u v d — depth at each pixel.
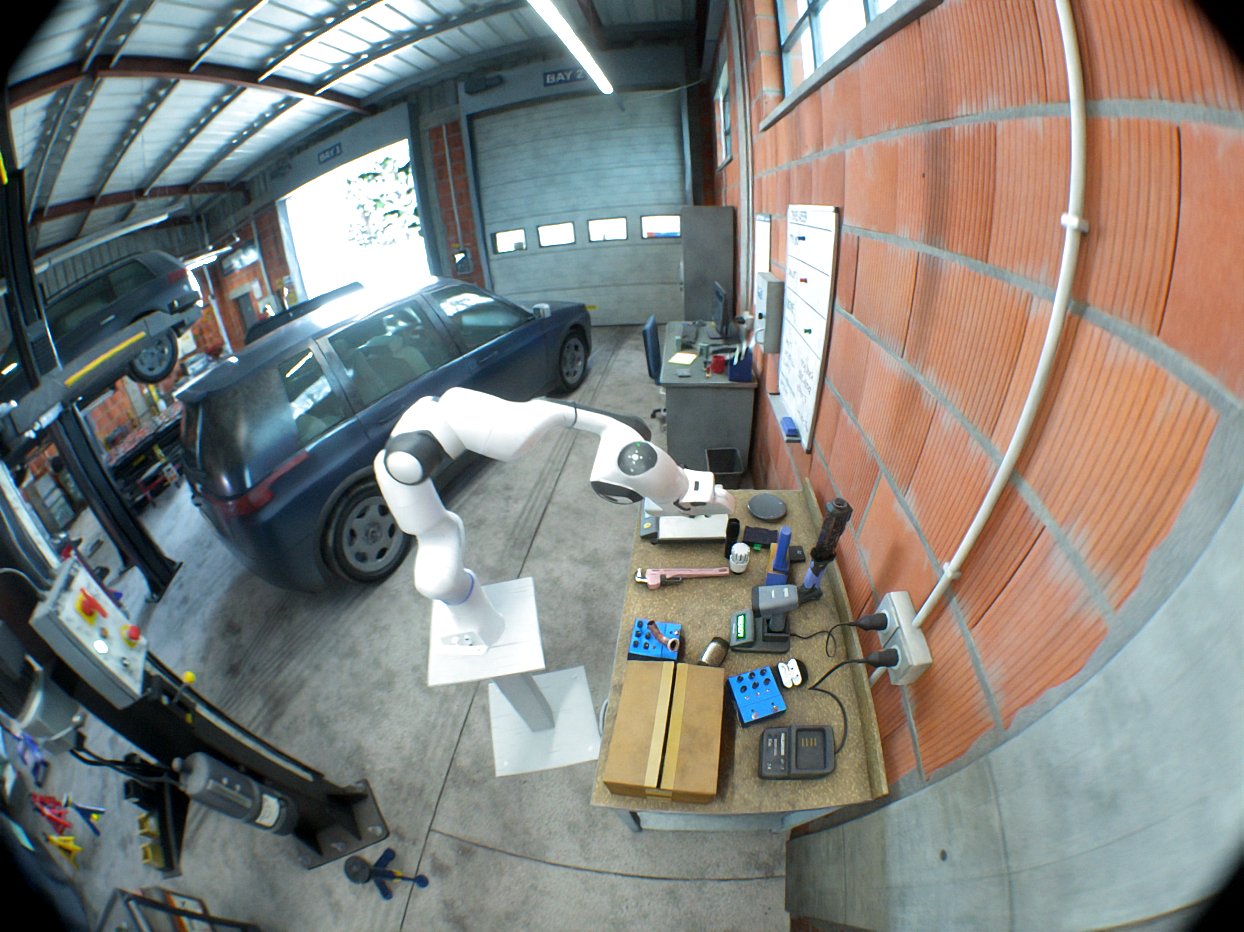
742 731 0.761
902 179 0.601
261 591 2.130
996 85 0.251
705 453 2.643
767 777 0.644
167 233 4.503
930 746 0.494
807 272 1.323
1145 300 0.160
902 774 0.550
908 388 0.725
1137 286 0.166
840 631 0.935
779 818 0.997
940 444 0.612
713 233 3.199
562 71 3.954
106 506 1.536
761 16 1.254
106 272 1.764
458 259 5.938
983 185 0.374
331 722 1.454
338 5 1.688
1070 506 0.299
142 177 2.368
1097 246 0.207
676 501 0.793
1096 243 0.207
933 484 0.635
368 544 2.144
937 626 0.572
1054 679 0.272
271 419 1.525
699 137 4.612
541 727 1.500
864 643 0.875
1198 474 0.116
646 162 4.848
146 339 0.574
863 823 0.594
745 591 1.084
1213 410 0.096
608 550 2.412
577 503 2.788
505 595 1.216
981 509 0.463
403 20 2.412
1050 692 0.271
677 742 0.641
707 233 3.206
